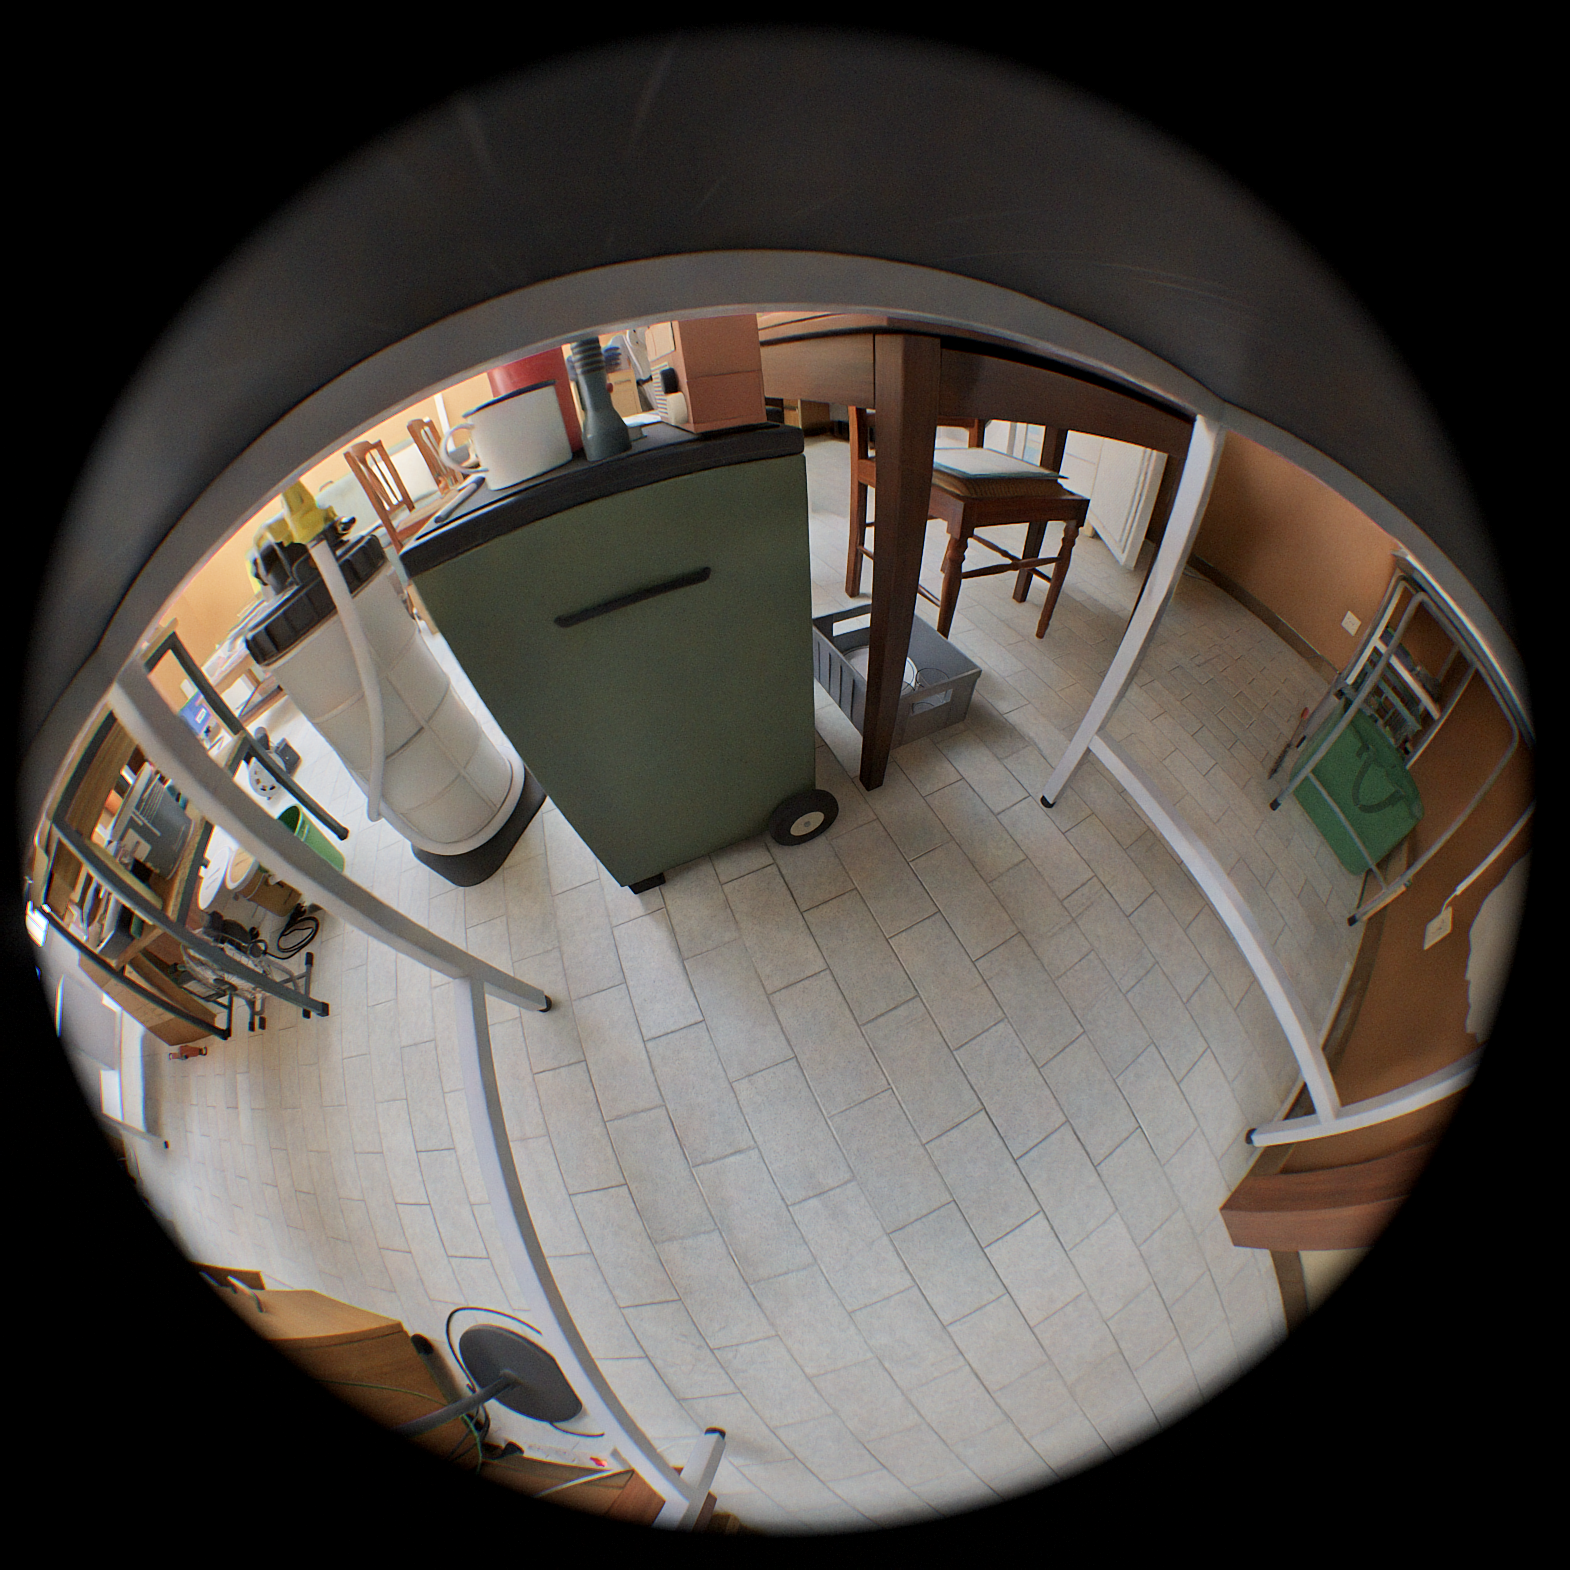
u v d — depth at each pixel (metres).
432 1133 0.445
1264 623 1.210
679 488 0.309
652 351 0.313
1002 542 1.530
